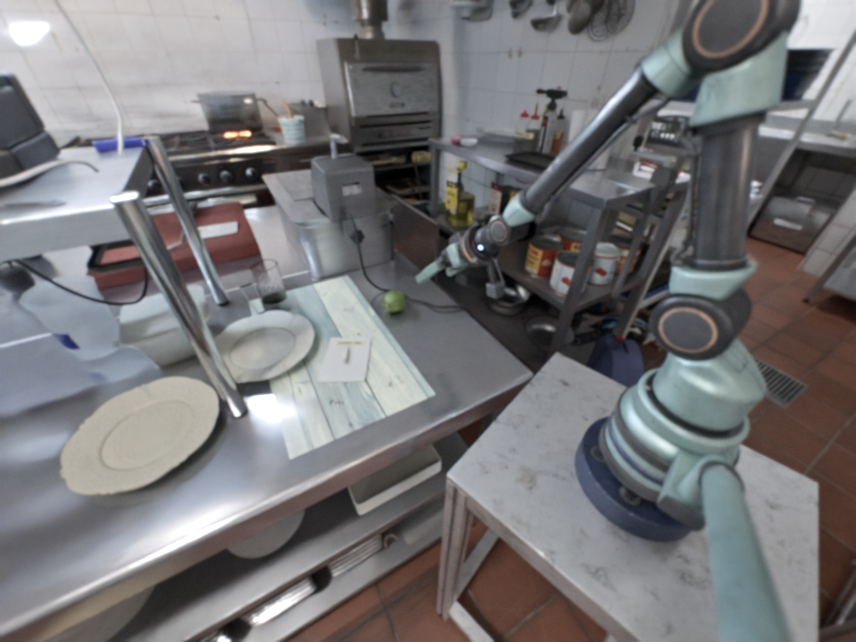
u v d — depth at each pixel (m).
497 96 2.225
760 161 3.083
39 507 0.520
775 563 0.435
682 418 0.378
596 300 1.511
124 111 2.516
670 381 0.383
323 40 2.431
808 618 0.390
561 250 1.570
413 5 2.697
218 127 2.477
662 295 1.896
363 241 1.066
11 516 0.509
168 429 0.618
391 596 1.093
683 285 0.340
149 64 2.451
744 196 0.294
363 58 2.345
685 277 0.336
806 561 0.436
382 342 0.833
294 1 2.657
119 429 0.616
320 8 2.758
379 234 1.080
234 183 2.349
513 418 0.611
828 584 1.121
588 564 0.434
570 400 0.645
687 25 0.266
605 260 1.499
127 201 0.400
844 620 0.879
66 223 0.391
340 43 2.247
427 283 1.054
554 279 1.514
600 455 0.497
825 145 2.710
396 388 0.718
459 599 1.090
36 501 0.527
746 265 0.320
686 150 2.361
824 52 1.427
